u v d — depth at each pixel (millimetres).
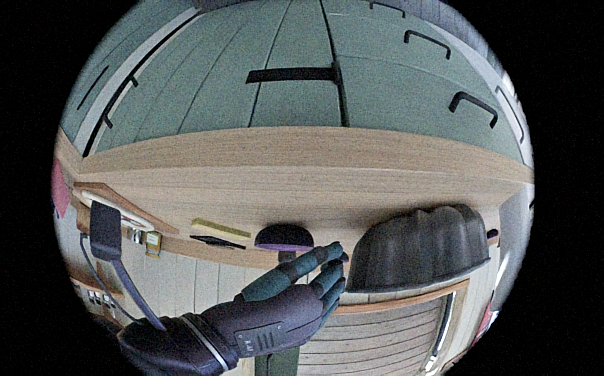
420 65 248
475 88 233
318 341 1124
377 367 929
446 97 214
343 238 399
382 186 181
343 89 223
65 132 136
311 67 242
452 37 397
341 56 255
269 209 258
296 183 187
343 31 299
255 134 178
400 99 212
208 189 214
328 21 329
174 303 604
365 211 246
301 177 176
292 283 167
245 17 390
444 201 206
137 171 184
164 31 409
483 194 178
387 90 219
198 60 296
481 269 509
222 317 120
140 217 352
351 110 207
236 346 112
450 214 180
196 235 528
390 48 269
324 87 225
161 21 357
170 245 687
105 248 57
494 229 424
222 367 87
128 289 69
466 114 200
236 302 136
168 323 90
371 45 272
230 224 352
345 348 1076
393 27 328
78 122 186
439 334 868
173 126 225
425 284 152
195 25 453
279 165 163
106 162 197
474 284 490
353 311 539
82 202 413
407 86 222
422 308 1112
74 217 430
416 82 226
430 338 943
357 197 208
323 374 974
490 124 188
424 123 195
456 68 259
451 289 498
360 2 454
